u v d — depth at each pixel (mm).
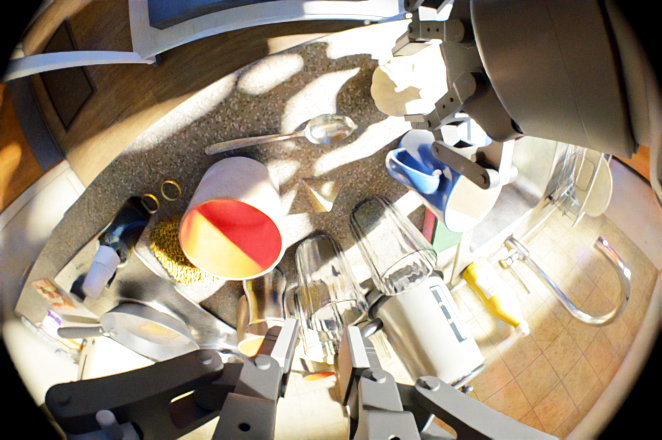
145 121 787
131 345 256
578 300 294
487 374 313
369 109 195
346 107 189
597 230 368
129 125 759
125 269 206
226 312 310
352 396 59
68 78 439
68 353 289
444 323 278
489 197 181
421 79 151
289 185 219
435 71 186
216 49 733
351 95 184
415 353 271
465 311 453
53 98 430
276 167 204
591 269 316
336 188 226
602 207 268
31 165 374
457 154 112
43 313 186
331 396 402
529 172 445
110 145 760
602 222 368
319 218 252
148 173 166
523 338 327
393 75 148
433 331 274
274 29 757
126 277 213
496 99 71
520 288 420
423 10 96
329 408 378
